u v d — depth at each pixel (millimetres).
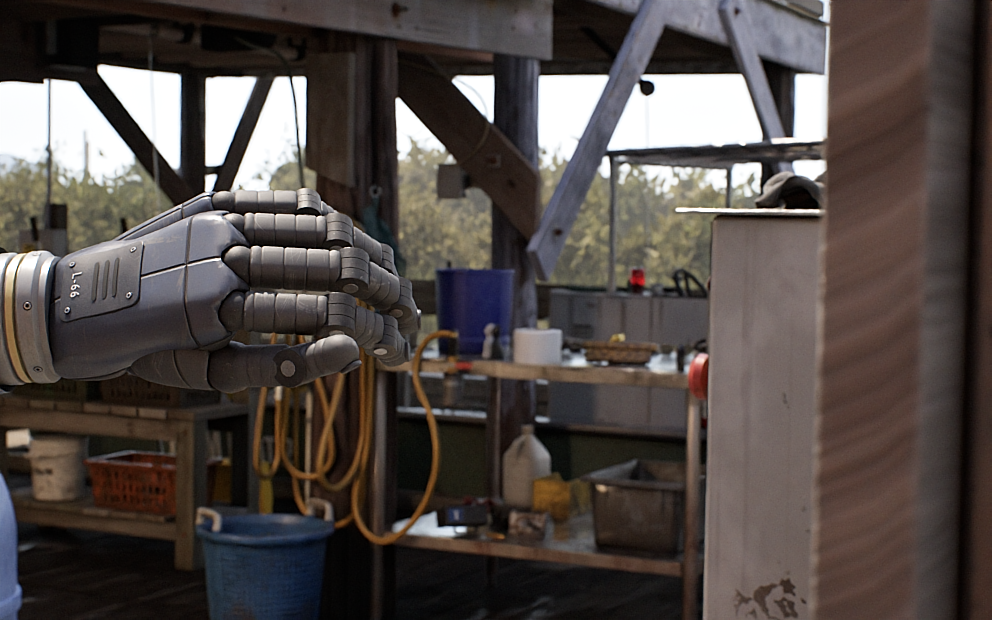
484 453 8626
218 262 783
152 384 7178
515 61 8006
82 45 8031
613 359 5977
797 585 1641
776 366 1643
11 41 7799
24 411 7459
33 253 821
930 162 260
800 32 11134
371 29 6073
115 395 7275
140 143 12577
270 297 779
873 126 262
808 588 1636
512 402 8066
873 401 264
